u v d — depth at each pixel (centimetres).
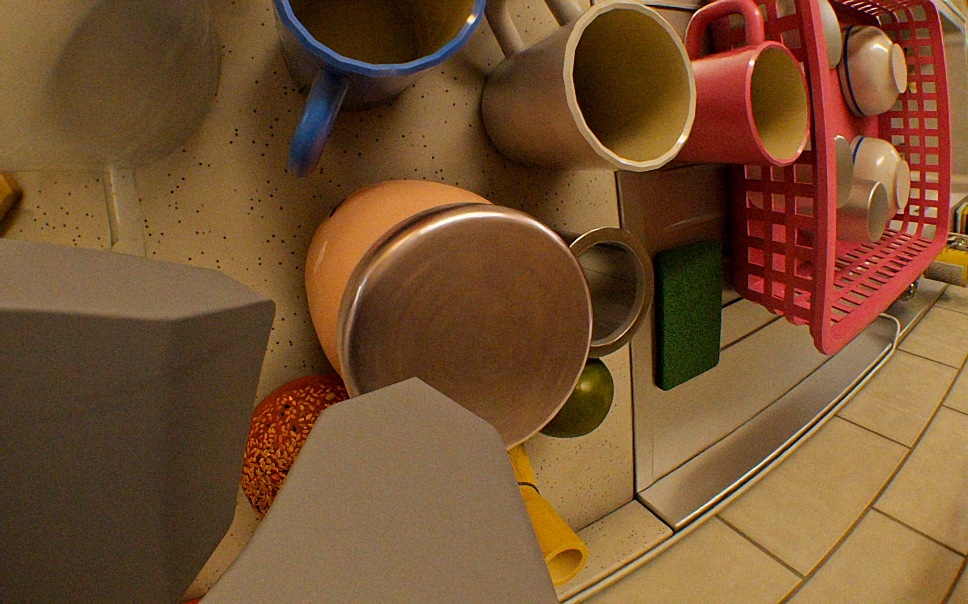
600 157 16.9
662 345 32.1
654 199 30.0
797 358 43.8
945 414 33.5
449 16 15.8
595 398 20.9
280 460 16.8
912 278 34.5
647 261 21.2
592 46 20.7
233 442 7.1
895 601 19.2
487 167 24.1
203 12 16.4
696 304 32.7
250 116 18.5
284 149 19.6
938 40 33.6
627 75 21.0
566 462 31.0
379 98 17.1
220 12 16.7
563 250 12.8
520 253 12.2
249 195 19.3
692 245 31.6
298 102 19.4
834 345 27.4
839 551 25.1
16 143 13.3
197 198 18.2
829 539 26.5
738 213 32.4
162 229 17.7
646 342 31.9
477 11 13.5
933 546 21.5
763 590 24.5
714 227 33.3
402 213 14.0
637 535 31.4
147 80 16.0
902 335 48.6
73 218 15.6
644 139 20.2
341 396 18.9
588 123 24.9
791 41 25.5
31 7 12.0
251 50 17.8
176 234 18.1
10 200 13.2
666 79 19.1
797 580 24.3
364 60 19.7
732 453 37.5
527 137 19.9
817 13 20.4
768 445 37.1
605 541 31.5
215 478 6.7
